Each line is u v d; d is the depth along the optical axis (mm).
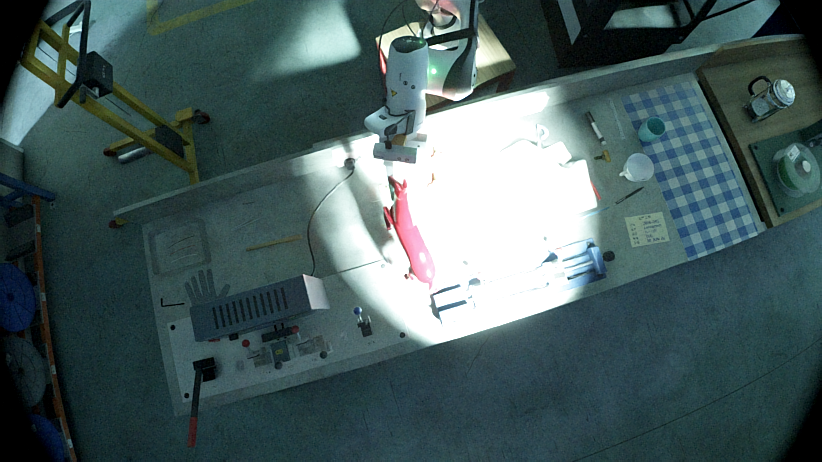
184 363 1175
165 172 2223
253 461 1896
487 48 1558
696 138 1325
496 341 2011
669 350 1986
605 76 1235
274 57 2369
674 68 1310
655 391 1944
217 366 1174
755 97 1290
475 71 793
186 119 2193
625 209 1274
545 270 1203
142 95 2335
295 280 1014
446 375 1979
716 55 1291
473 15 786
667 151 1315
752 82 1297
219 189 1219
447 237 1257
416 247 922
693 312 2024
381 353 1190
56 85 1168
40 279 1946
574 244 1240
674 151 1315
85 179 2224
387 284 1221
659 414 1918
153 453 1899
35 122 2324
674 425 1904
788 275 2054
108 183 2216
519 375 1975
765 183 1284
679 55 1240
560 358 1989
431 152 1317
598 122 1339
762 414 1895
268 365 1174
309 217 1280
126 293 2078
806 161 1181
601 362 1981
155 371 1990
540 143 1306
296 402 1958
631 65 1231
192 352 1183
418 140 831
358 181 1304
